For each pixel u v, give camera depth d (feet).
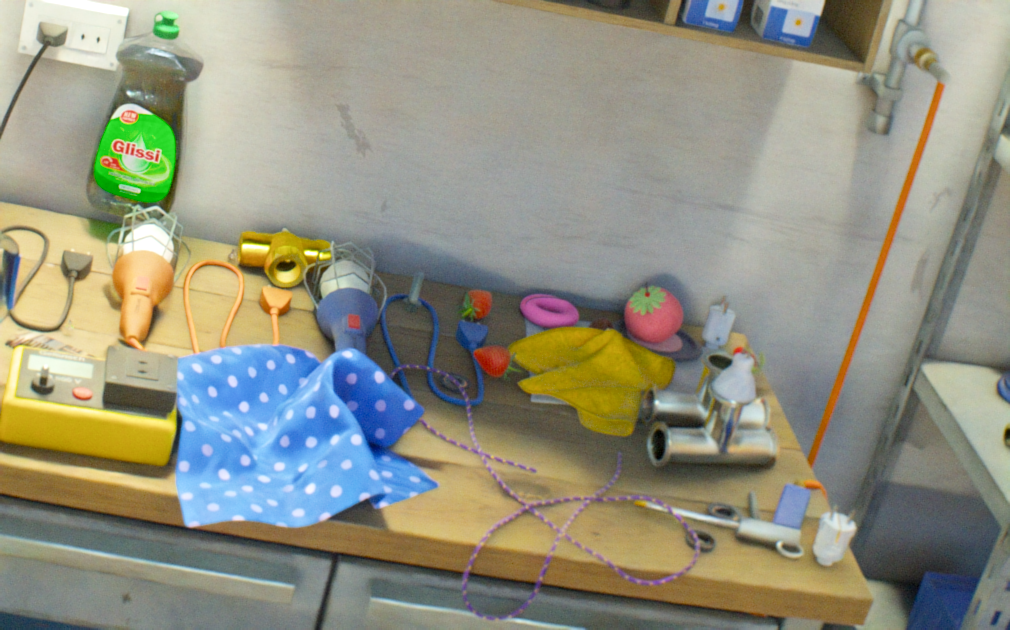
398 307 7.249
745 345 7.330
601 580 5.739
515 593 5.853
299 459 5.869
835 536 5.881
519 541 5.750
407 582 5.834
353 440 5.764
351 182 7.440
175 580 5.692
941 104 7.373
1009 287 7.632
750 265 7.578
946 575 7.421
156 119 7.069
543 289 7.596
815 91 7.348
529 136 7.390
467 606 5.673
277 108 7.340
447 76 7.308
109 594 5.836
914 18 7.068
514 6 7.224
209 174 7.422
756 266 7.580
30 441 5.683
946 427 7.216
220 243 7.489
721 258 7.566
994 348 7.720
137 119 7.079
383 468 6.013
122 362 5.851
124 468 5.702
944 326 7.668
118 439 5.700
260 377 6.252
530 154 7.413
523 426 6.501
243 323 6.842
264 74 7.296
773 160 7.436
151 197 7.199
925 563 8.053
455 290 7.514
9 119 7.341
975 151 7.438
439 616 5.746
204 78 7.298
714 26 6.488
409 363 6.801
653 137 7.398
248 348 6.303
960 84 7.348
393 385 6.083
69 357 5.971
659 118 7.374
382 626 5.886
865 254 7.572
